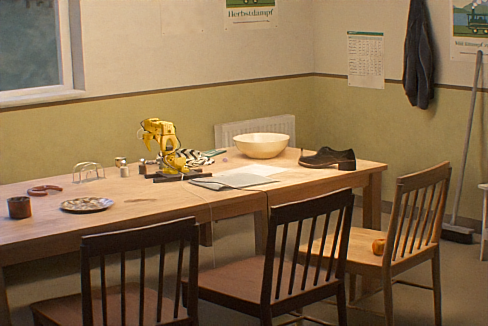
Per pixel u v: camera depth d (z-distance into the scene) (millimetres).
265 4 5409
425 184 3304
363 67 5433
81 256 2531
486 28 4673
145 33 4914
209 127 5328
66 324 2781
